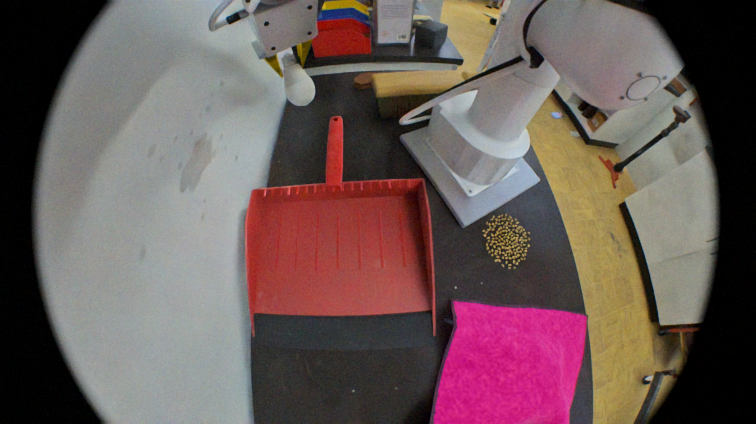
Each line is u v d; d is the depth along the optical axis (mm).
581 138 1522
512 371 198
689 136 697
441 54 501
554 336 225
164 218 147
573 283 257
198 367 154
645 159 1163
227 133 243
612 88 72
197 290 180
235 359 217
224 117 233
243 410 198
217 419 151
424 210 274
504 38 152
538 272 268
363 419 201
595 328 895
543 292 256
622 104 77
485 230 297
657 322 822
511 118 207
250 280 252
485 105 219
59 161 53
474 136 255
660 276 802
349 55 497
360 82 418
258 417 195
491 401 183
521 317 240
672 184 721
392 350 237
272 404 205
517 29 106
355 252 284
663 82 50
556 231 293
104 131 83
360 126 380
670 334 686
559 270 267
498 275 270
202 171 200
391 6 409
